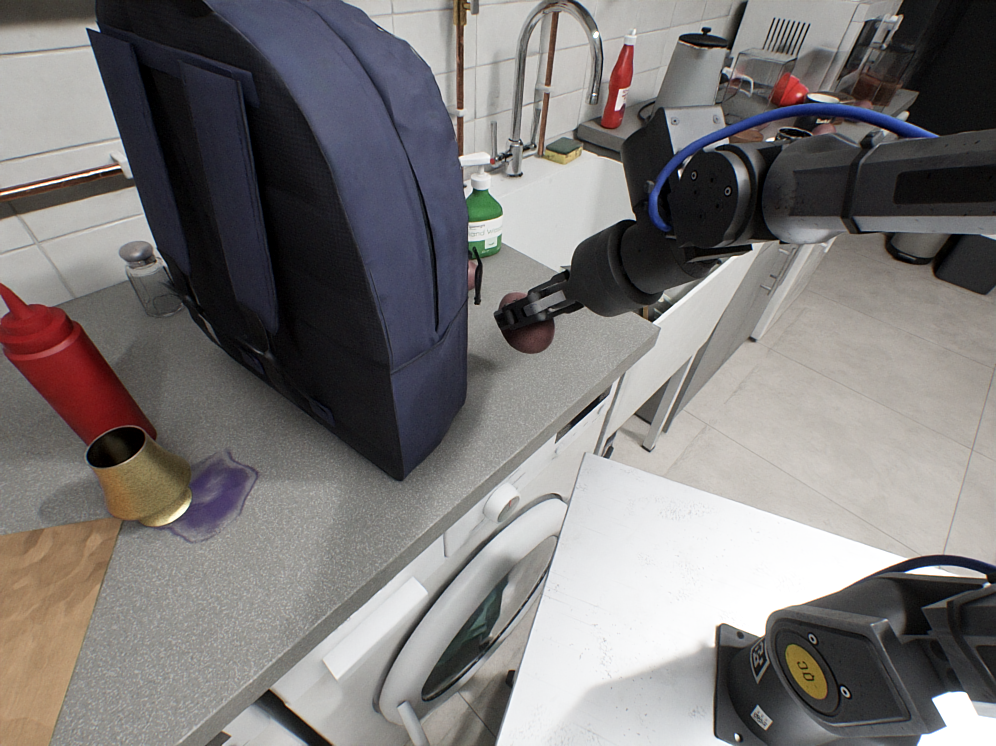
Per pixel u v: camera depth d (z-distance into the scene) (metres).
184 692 0.365
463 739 1.068
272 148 0.296
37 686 0.362
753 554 0.437
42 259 0.651
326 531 0.461
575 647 0.375
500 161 1.095
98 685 0.365
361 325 0.354
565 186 1.242
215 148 0.300
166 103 0.345
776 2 1.555
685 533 0.449
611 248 0.387
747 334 1.932
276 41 0.271
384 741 0.891
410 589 0.551
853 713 0.236
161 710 0.356
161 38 0.302
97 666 0.374
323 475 0.504
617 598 0.404
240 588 0.420
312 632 0.404
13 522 0.452
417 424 0.453
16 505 0.464
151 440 0.421
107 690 0.363
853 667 0.232
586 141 1.367
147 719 0.352
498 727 1.087
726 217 0.274
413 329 0.379
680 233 0.316
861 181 0.209
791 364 2.015
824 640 0.246
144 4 0.299
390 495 0.492
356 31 0.308
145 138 0.352
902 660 0.216
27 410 0.546
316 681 0.517
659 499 0.473
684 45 1.166
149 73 0.340
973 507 1.561
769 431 1.748
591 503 0.466
